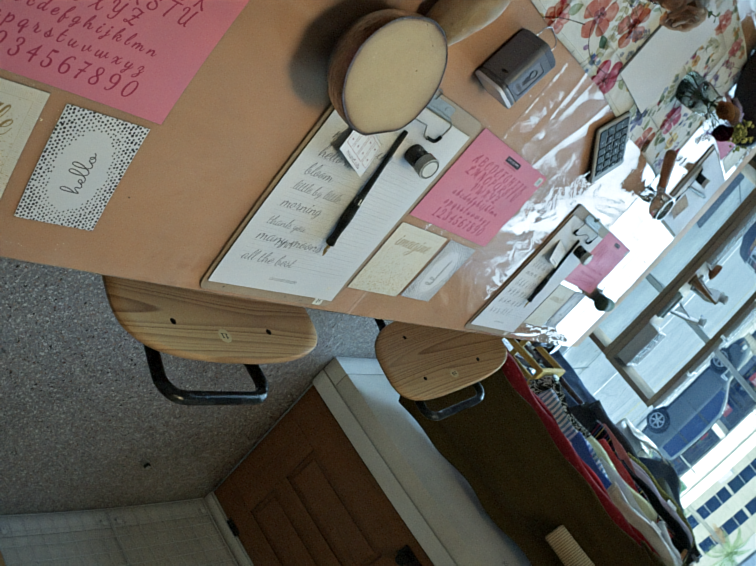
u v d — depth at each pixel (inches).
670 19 25.80
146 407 88.69
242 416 107.27
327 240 31.21
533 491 92.62
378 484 101.36
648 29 33.58
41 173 19.56
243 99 22.60
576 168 41.46
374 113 22.78
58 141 19.10
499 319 53.11
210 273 28.59
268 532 114.22
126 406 85.60
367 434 103.80
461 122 30.67
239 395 34.39
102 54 17.80
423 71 23.00
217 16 19.23
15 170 18.84
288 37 21.58
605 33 31.62
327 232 31.14
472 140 32.53
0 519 86.65
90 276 64.31
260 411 109.59
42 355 68.17
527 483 93.46
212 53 20.31
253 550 115.72
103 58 17.92
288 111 24.29
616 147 41.11
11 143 17.94
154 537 108.27
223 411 102.30
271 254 29.95
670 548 87.69
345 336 106.49
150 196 23.42
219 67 20.91
